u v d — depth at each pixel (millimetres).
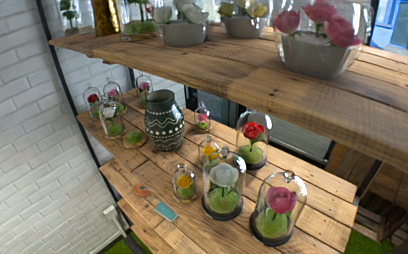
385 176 1114
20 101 768
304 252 398
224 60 278
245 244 433
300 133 2109
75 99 970
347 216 451
